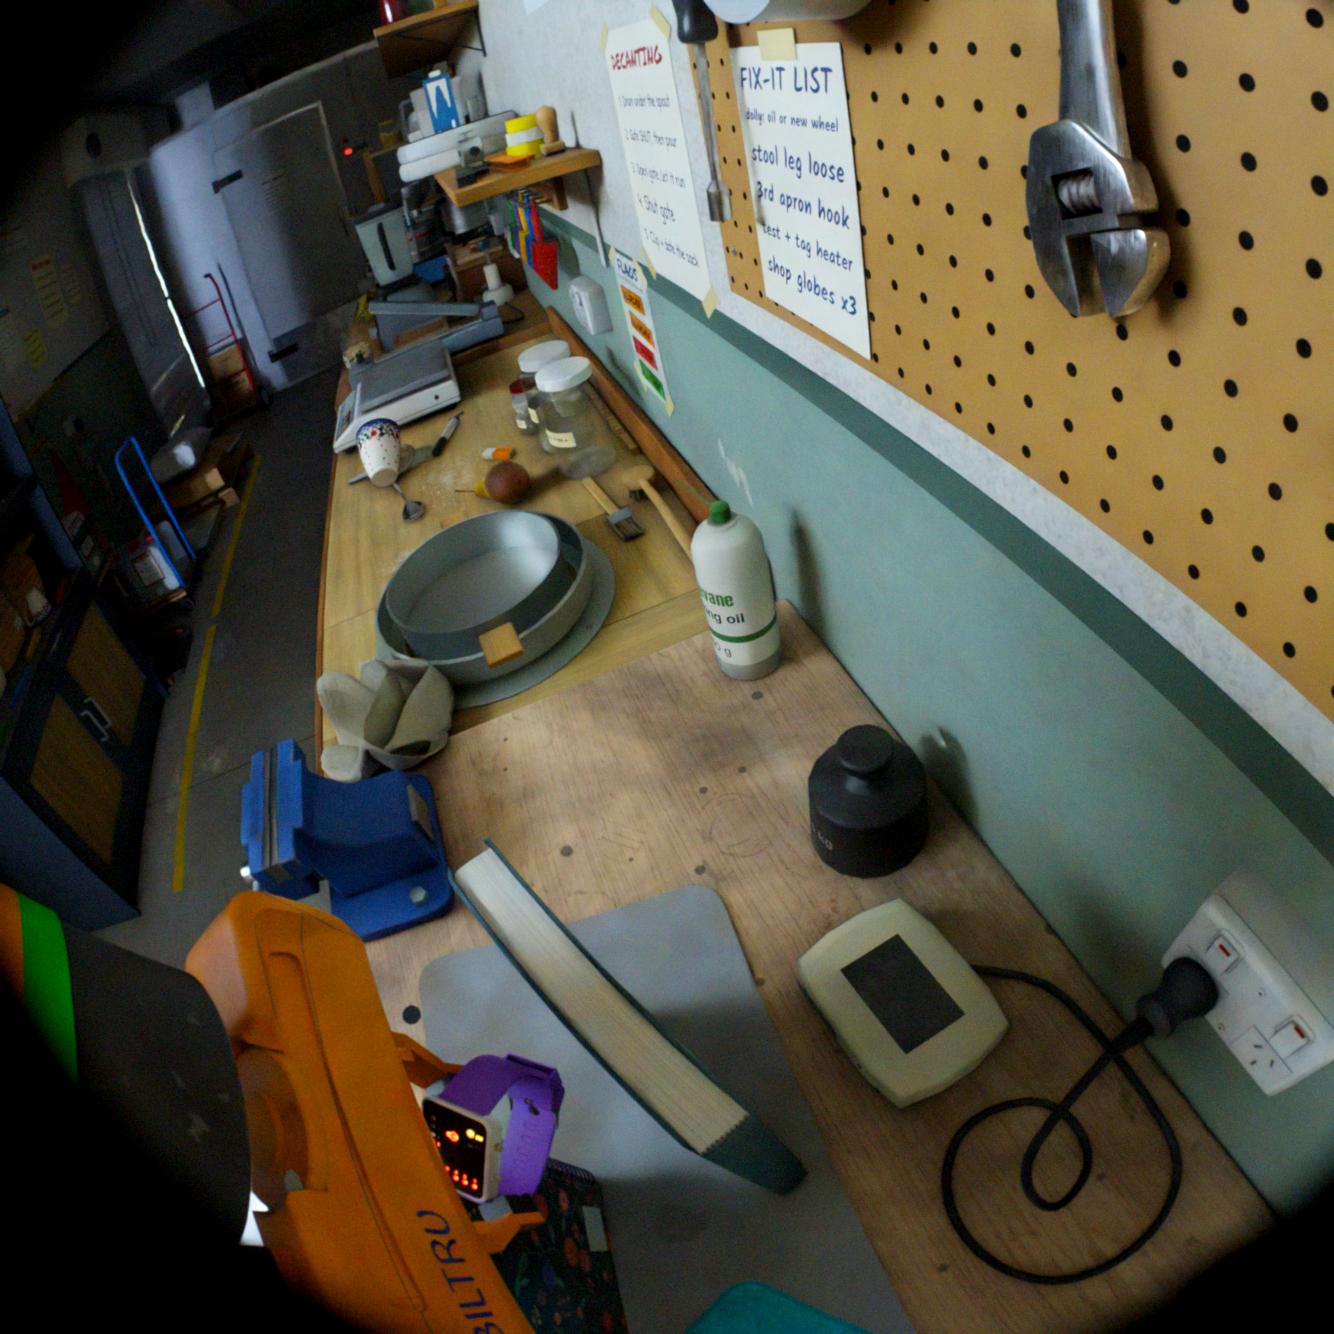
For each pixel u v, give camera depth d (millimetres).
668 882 598
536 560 1020
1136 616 325
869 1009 447
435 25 1371
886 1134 408
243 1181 106
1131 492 271
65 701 1558
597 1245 335
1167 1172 328
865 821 534
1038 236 227
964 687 526
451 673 842
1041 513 371
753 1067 460
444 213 2188
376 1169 163
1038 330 285
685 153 606
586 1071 468
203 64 3500
